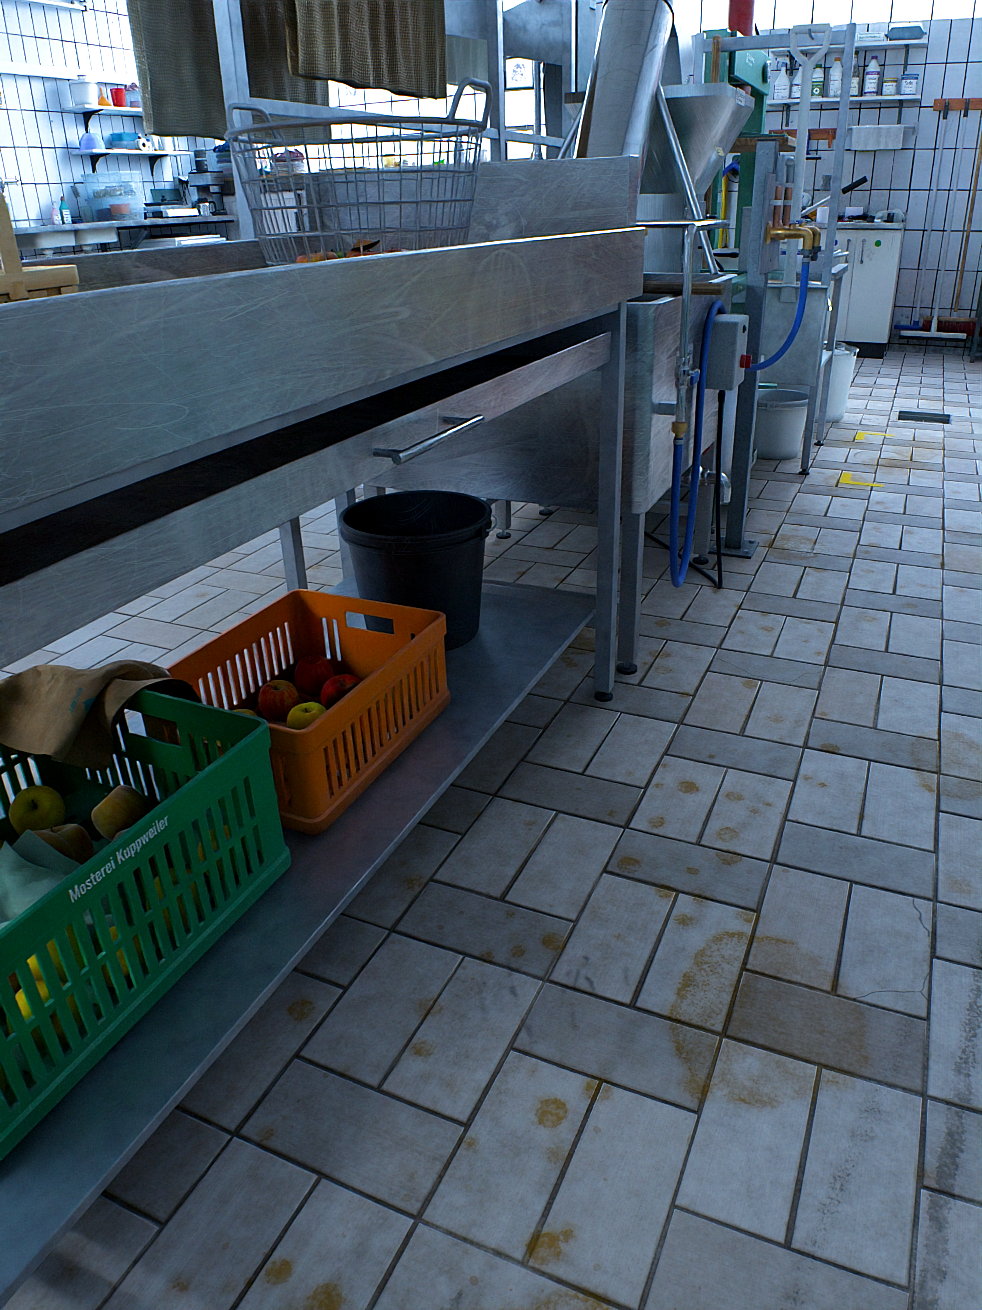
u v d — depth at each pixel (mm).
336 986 1255
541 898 1402
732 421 2834
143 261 1419
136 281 1414
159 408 619
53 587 605
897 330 6116
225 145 7598
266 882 1099
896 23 5413
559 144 3389
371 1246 925
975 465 3551
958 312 5969
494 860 1487
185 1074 875
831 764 1704
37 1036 843
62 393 544
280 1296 880
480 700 1531
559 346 1636
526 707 1932
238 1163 1013
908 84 5415
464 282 991
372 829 1223
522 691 1555
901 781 1647
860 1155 997
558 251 1219
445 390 1380
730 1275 886
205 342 648
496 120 2912
